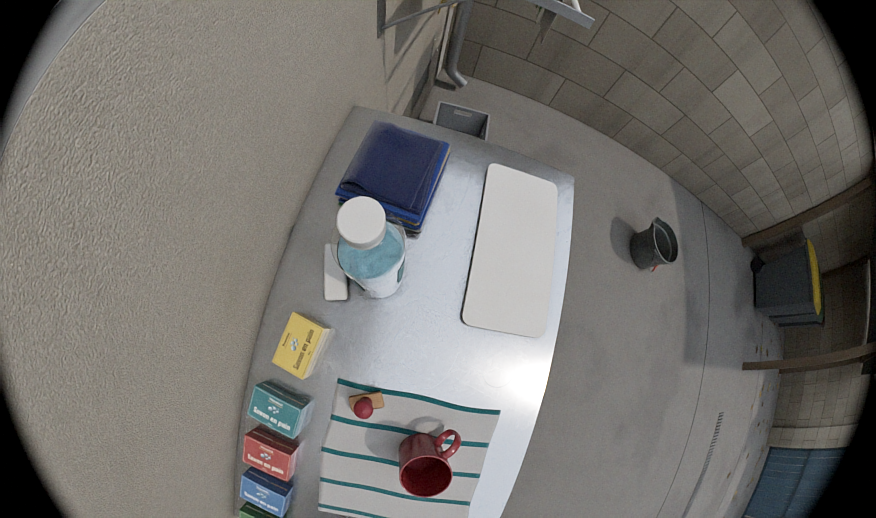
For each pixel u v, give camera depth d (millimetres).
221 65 175
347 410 424
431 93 1682
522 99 1792
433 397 451
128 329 140
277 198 400
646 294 1549
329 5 289
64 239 61
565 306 1441
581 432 1270
